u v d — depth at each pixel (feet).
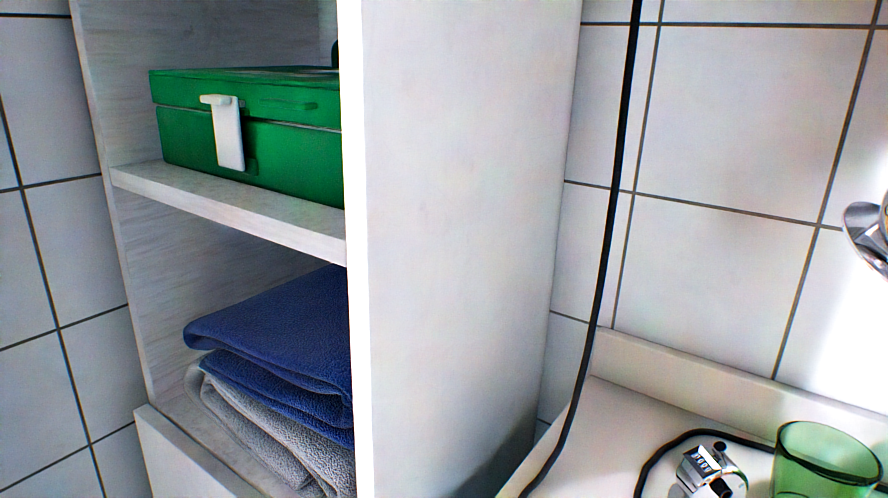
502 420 1.828
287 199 1.333
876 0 1.188
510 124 1.387
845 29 1.238
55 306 1.752
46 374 1.775
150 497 2.214
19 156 1.576
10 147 1.554
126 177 1.586
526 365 1.897
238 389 1.699
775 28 1.322
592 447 1.534
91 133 1.724
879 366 1.381
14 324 1.664
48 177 1.652
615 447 1.535
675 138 1.540
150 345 1.900
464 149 1.232
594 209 1.752
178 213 1.875
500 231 1.481
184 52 1.761
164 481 1.967
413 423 1.329
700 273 1.602
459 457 1.606
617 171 1.202
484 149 1.307
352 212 1.024
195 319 2.029
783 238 1.441
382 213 1.041
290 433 1.581
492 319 1.571
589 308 1.864
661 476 1.430
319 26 2.185
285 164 1.315
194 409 1.962
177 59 1.747
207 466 1.706
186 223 1.909
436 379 1.374
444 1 1.048
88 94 1.591
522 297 1.721
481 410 1.659
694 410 1.676
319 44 2.213
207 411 1.903
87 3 1.498
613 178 1.214
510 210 1.503
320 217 1.201
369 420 1.180
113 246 1.865
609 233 1.265
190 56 1.780
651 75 1.535
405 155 1.059
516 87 1.369
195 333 1.805
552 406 2.081
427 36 1.030
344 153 0.993
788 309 1.481
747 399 1.565
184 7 1.726
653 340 1.753
